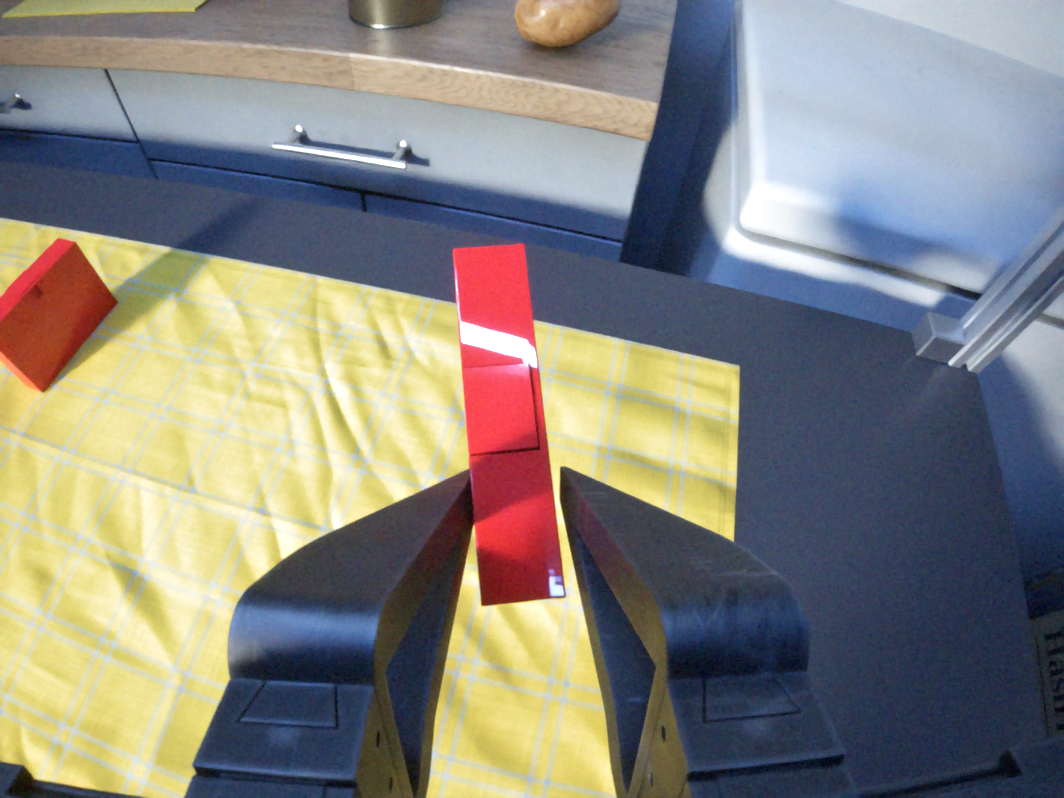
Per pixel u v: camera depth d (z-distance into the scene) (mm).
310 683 67
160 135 643
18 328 317
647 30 560
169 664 268
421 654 103
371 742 64
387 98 550
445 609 110
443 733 264
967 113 605
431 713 99
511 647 289
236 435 345
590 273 445
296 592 71
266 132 613
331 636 67
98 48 523
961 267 476
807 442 373
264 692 65
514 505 127
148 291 405
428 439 353
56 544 295
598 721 272
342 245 445
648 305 431
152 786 235
